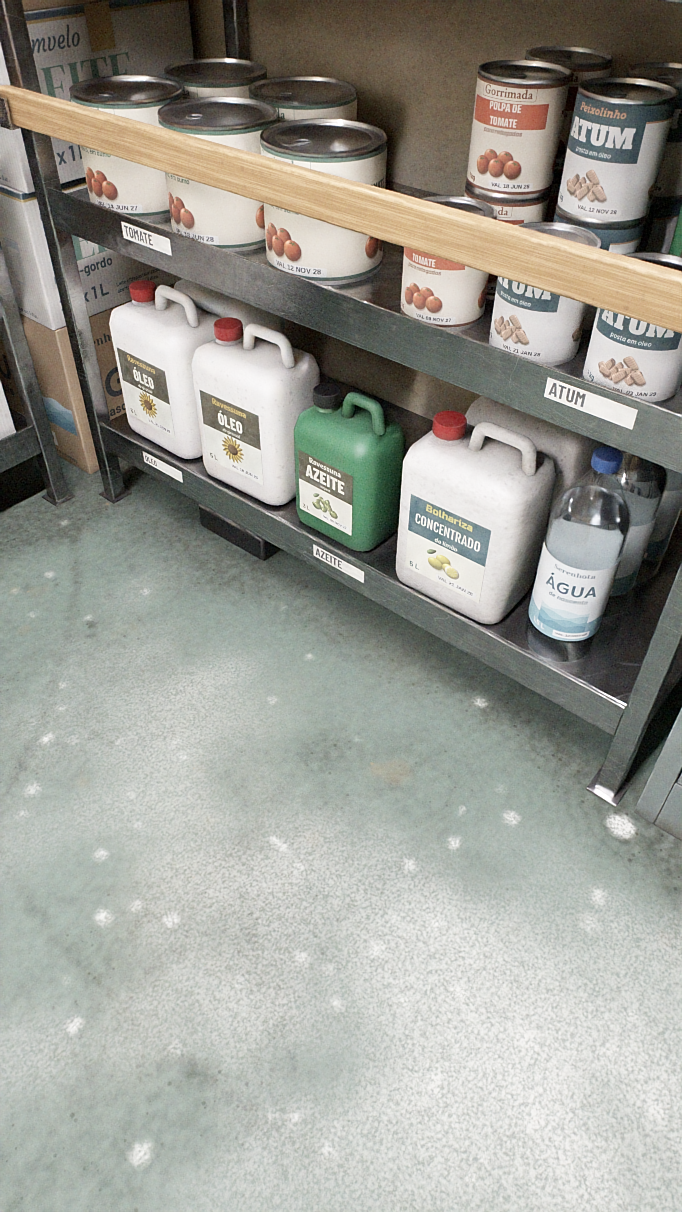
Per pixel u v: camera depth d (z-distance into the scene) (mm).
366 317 966
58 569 1471
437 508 1094
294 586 1450
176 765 1172
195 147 959
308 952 982
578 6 1053
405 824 1110
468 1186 817
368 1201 806
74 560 1490
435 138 1272
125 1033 913
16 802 1124
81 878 1045
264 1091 874
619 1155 838
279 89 1179
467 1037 917
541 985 959
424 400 1570
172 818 1110
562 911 1025
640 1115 864
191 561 1493
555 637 1088
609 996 952
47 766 1167
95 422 1502
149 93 1148
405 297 963
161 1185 813
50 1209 797
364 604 1420
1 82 1201
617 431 836
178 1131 846
